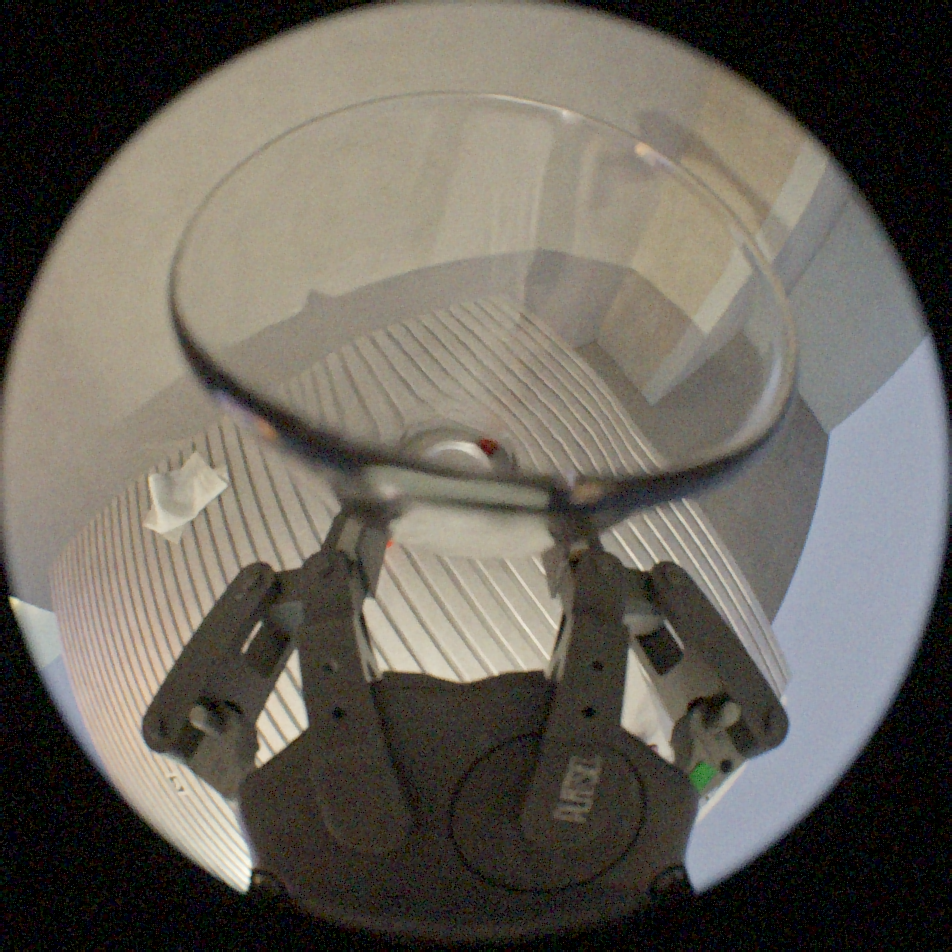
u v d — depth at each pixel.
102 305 0.299
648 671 0.068
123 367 0.451
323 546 0.084
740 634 0.391
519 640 0.375
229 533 0.391
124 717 0.189
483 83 0.372
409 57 0.251
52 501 0.396
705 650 0.051
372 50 0.203
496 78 0.363
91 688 0.177
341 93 0.285
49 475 0.357
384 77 0.286
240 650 0.052
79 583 0.262
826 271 1.385
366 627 0.079
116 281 0.295
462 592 0.407
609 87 0.415
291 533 0.410
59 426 0.340
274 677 0.063
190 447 0.429
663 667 0.066
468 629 0.375
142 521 0.356
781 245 0.661
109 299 0.307
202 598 0.333
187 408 0.705
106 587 0.285
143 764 0.155
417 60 0.265
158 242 0.320
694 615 0.059
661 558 0.443
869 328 1.184
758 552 1.456
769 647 0.386
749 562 1.421
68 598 0.235
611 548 0.443
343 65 0.216
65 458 0.401
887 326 0.930
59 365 0.264
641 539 0.455
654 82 0.371
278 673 0.065
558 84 0.403
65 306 0.201
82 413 0.401
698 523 0.482
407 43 0.209
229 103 0.166
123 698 0.207
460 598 0.392
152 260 0.339
